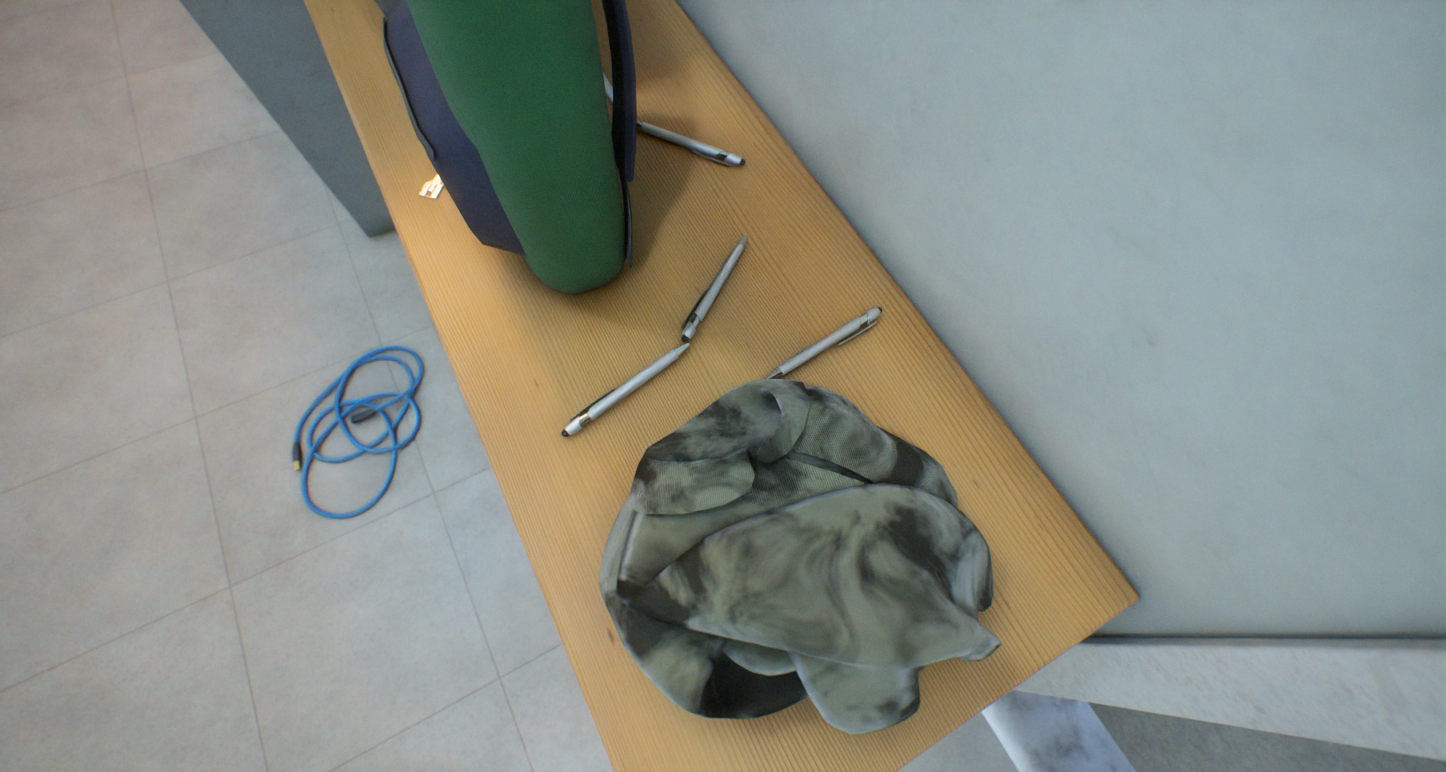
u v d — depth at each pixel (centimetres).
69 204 109.0
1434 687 28.2
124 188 111.1
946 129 42.3
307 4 67.7
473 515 89.0
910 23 41.1
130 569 83.4
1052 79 33.6
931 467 41.2
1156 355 35.2
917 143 45.6
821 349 51.0
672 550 36.6
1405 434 26.1
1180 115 28.6
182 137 117.1
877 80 46.5
